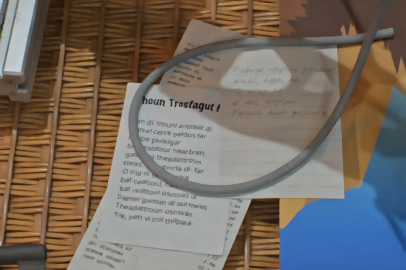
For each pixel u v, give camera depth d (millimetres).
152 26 714
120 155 649
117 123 681
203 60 680
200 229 626
